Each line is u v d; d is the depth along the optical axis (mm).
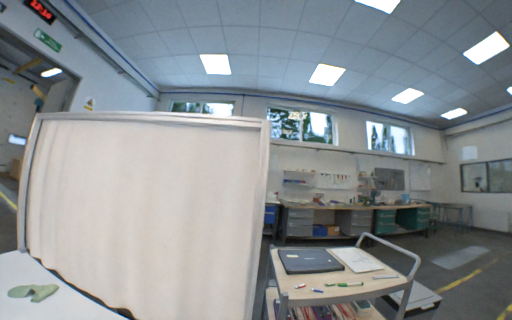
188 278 376
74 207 403
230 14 1660
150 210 417
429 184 3101
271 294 771
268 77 3028
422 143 3362
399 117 3518
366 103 3347
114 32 1760
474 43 897
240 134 456
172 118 413
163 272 382
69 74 1421
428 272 1171
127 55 2354
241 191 420
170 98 3712
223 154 450
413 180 3154
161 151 453
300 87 3232
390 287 421
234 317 343
